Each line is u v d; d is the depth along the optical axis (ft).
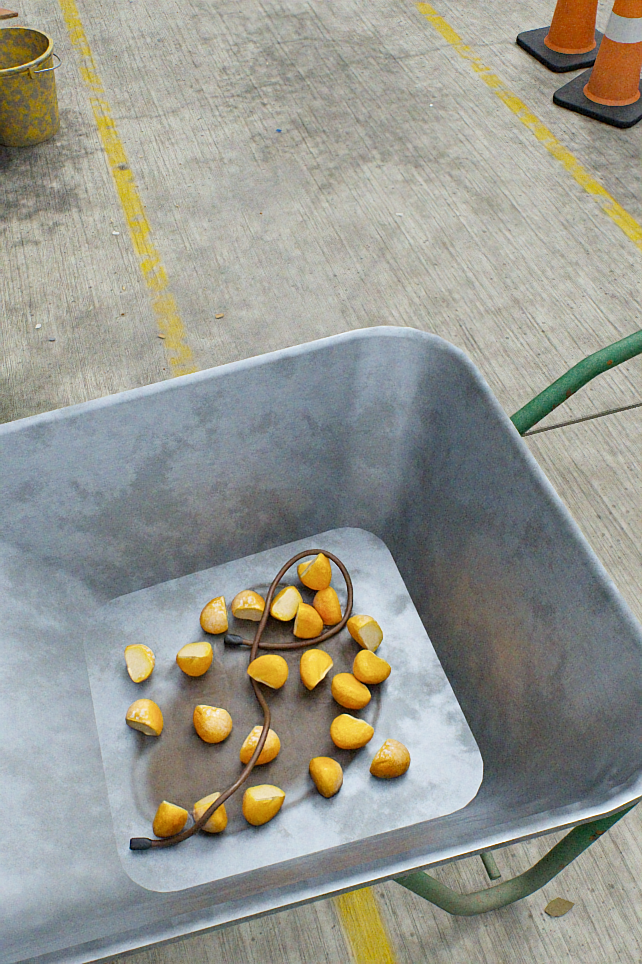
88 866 3.013
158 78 9.314
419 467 3.736
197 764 3.317
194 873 3.076
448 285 7.004
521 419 3.990
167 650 3.635
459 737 3.368
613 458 5.817
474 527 3.405
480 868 4.202
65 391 6.336
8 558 3.548
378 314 6.798
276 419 3.669
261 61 9.506
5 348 6.646
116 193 7.945
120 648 3.646
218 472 3.692
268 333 6.687
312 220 7.610
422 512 3.713
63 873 2.935
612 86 8.492
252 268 7.201
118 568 3.744
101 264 7.281
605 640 2.806
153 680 3.550
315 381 3.648
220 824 3.074
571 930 4.023
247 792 3.138
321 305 6.882
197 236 7.500
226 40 9.845
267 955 3.986
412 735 3.377
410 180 7.971
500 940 4.003
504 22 9.974
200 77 9.307
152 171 8.164
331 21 10.092
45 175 8.162
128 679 3.555
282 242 7.418
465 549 3.449
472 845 2.331
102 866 3.047
